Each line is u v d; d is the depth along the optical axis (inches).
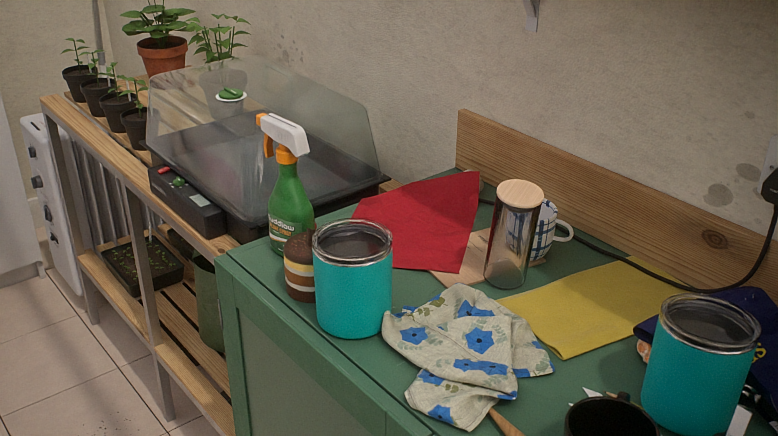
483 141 57.46
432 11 58.77
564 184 52.47
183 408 86.12
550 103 52.40
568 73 50.42
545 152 52.94
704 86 43.23
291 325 43.77
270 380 48.94
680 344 34.33
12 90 110.39
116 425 83.86
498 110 56.49
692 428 35.50
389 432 38.26
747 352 33.87
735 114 42.30
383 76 66.06
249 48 83.08
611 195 49.61
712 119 43.46
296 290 45.23
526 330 42.66
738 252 43.75
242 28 82.94
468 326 41.76
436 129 62.69
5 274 105.42
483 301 43.76
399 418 37.47
